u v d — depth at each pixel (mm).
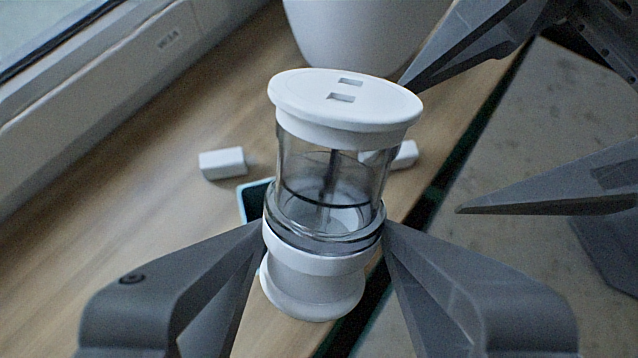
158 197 403
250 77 479
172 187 409
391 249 126
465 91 481
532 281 76
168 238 384
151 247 380
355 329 1110
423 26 364
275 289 135
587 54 1022
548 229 419
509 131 474
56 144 362
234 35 509
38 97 322
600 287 393
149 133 437
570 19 144
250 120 450
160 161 422
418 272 99
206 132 441
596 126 483
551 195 102
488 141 467
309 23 375
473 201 112
